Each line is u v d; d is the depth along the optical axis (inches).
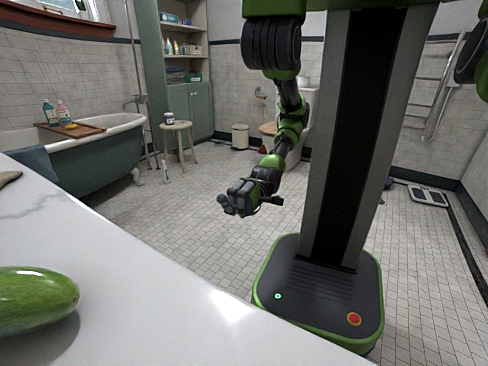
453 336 33.84
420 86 70.50
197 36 104.01
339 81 23.37
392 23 19.18
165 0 90.33
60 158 51.39
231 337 4.11
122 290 4.93
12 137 59.69
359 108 23.81
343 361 3.69
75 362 3.60
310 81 89.31
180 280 5.29
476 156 68.27
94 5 70.97
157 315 4.45
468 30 60.16
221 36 100.02
